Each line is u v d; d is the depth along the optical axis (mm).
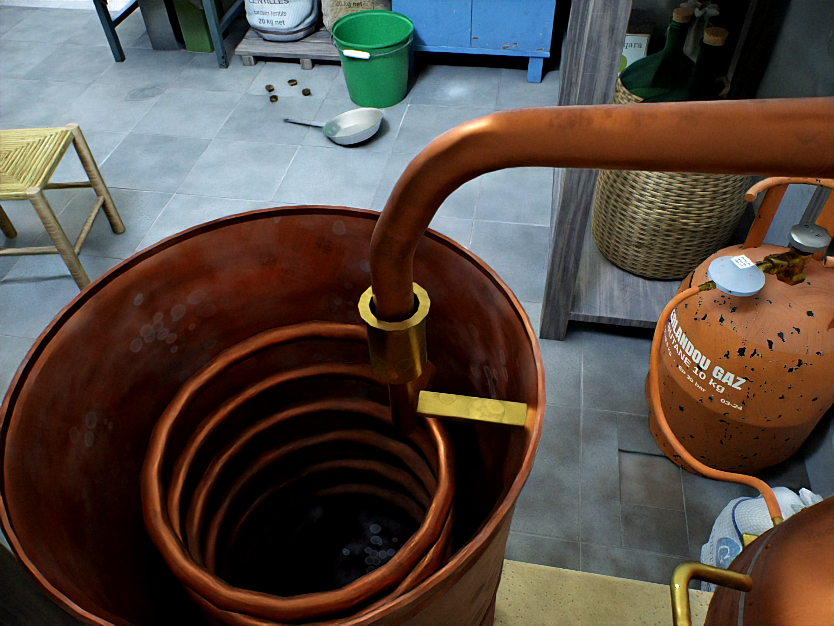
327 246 381
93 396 340
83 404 333
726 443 1162
